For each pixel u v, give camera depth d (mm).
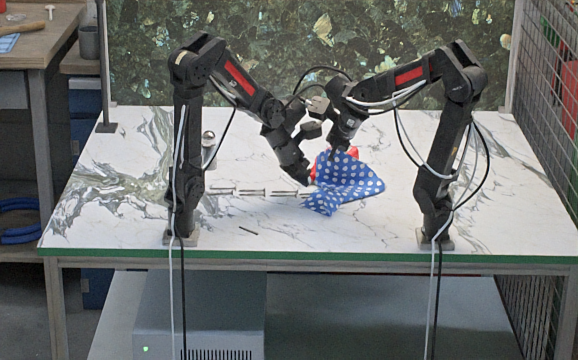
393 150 2792
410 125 2967
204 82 2157
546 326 3426
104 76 2836
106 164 2679
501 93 3060
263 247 2268
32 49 3098
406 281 3221
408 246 2281
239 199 2494
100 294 3461
